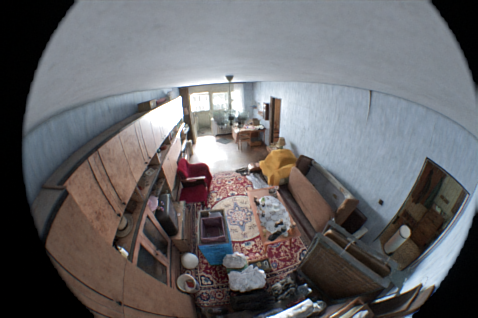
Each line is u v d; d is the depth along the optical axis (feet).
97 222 1.564
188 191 9.507
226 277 5.242
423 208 4.408
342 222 5.943
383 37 0.392
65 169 1.095
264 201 7.837
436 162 2.051
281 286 3.848
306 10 0.420
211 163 15.560
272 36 0.870
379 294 2.321
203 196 9.272
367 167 5.735
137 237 3.034
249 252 6.721
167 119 8.847
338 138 7.606
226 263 4.721
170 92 11.846
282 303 3.171
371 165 5.485
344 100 6.654
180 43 0.845
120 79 1.480
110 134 2.986
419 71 0.494
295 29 0.685
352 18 0.362
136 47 0.620
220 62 2.074
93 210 1.567
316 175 8.743
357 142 6.269
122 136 3.428
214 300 3.941
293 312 2.220
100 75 0.802
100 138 2.719
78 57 0.232
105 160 2.442
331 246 2.884
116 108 4.357
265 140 19.767
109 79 1.161
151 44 0.679
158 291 1.982
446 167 1.522
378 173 5.072
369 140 5.504
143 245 3.164
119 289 0.815
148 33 0.494
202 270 5.450
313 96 9.167
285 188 10.033
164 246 5.172
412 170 3.245
